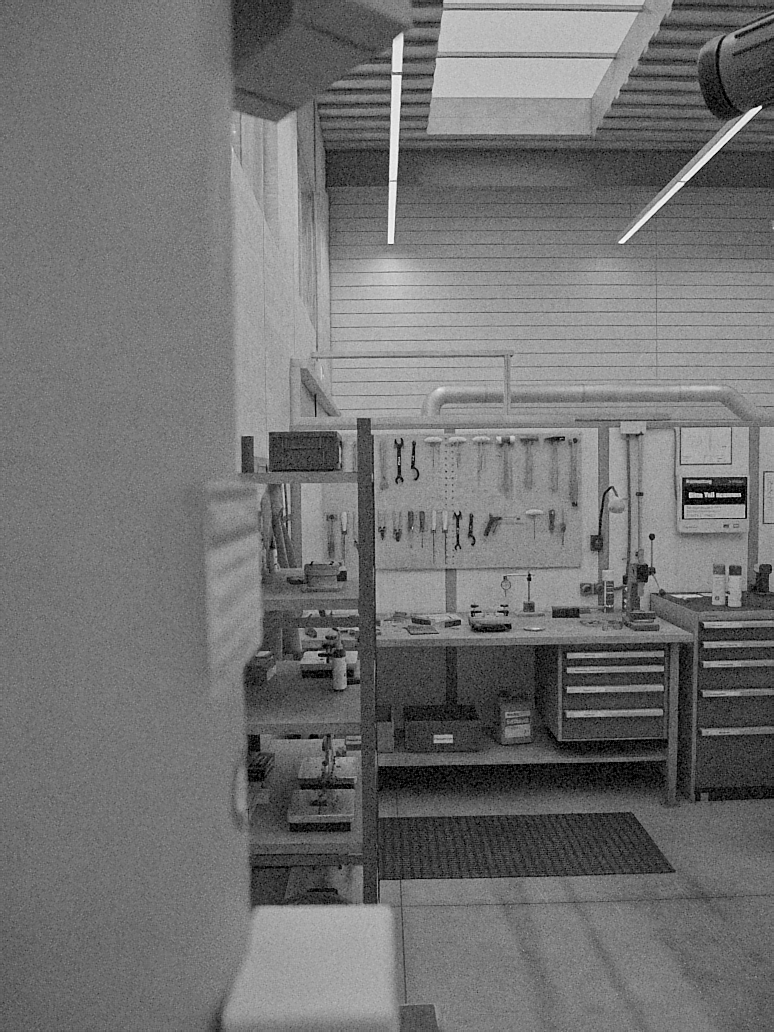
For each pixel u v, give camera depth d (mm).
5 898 325
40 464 325
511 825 3729
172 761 371
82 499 335
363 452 2195
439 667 4586
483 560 4539
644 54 5884
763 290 8300
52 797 332
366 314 8280
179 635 374
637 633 3867
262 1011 395
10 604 322
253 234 3282
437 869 3310
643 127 7255
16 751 325
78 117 327
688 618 3982
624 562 4563
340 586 2387
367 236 8238
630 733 3920
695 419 8365
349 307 8275
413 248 8248
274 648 3201
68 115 325
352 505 4516
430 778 4364
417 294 8273
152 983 363
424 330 8294
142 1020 359
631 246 8265
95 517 338
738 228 8264
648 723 3918
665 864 3308
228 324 420
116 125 339
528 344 8310
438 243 8248
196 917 386
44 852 331
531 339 8319
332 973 426
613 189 7798
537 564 4543
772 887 3102
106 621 343
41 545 326
